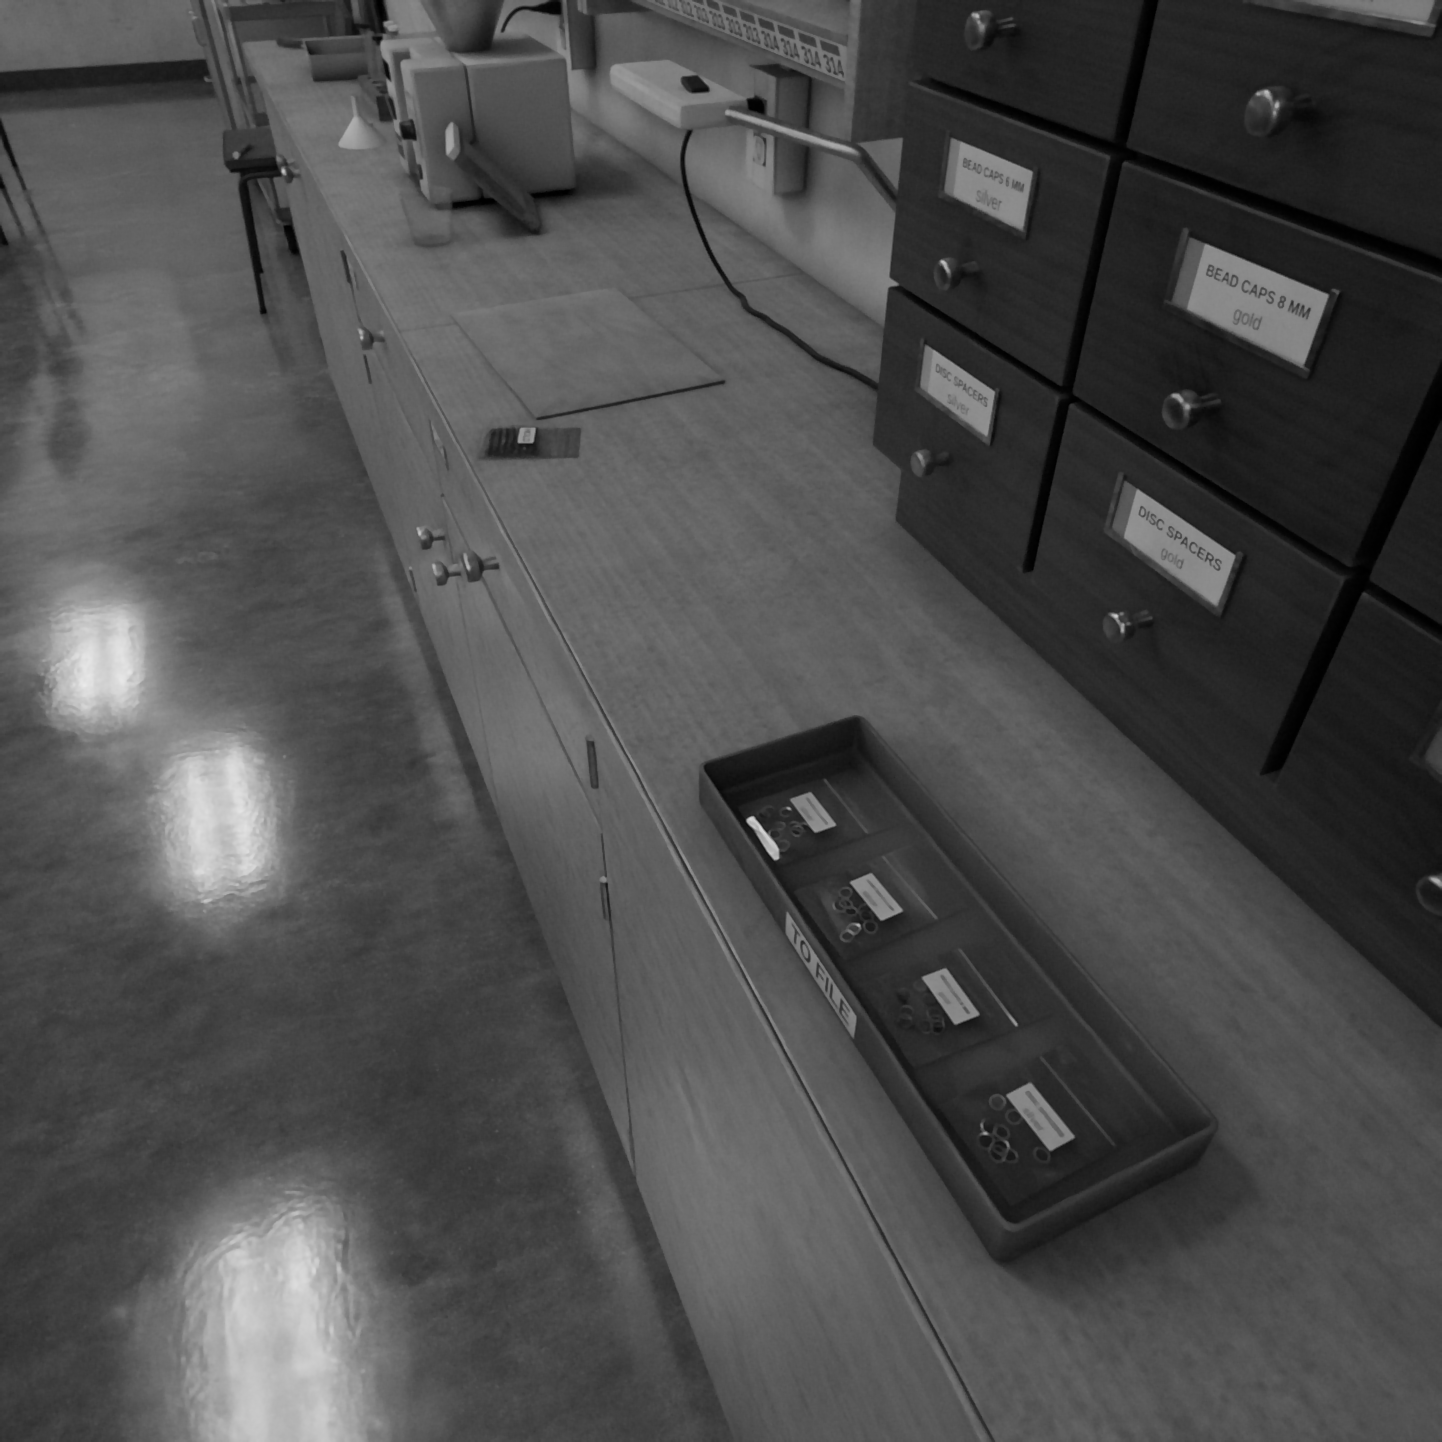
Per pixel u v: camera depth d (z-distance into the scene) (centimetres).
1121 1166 47.8
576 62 185.7
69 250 420.9
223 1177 141.6
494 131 152.3
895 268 75.4
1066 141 57.5
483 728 160.1
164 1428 120.2
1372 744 49.4
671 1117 94.4
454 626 160.9
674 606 80.9
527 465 97.7
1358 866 55.5
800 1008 54.3
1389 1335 43.0
